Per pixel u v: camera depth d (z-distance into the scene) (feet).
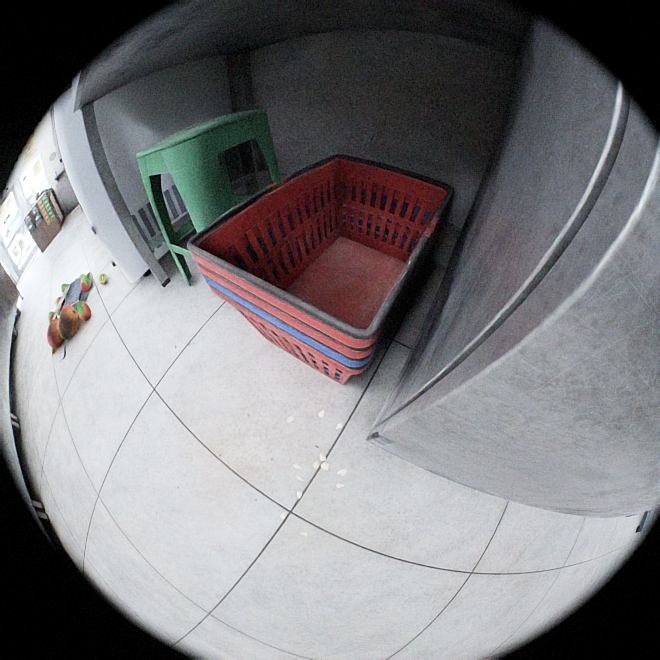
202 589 0.582
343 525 1.079
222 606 0.515
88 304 1.866
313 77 1.247
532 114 0.220
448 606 0.594
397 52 0.817
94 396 1.272
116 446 1.096
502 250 0.296
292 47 0.956
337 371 1.243
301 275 1.786
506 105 0.786
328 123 1.650
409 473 1.278
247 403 1.485
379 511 1.137
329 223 1.879
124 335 1.678
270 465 1.271
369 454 1.349
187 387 1.497
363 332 0.654
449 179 1.585
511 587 0.552
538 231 0.170
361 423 1.461
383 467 1.303
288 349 1.604
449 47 0.605
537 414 0.202
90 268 2.287
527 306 0.167
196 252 0.842
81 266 2.351
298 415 1.470
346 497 1.188
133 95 0.564
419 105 1.176
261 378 1.593
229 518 1.023
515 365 0.175
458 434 0.379
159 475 1.082
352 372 0.910
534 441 0.249
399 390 0.851
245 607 0.568
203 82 1.086
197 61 0.788
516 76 0.426
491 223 0.464
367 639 0.430
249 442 1.340
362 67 1.042
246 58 1.036
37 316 1.623
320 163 1.408
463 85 0.855
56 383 1.167
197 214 1.122
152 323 1.779
